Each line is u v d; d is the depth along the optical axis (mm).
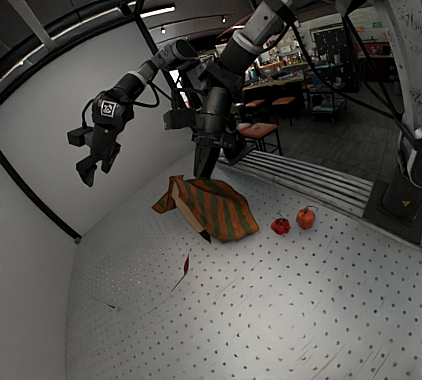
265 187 433
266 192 417
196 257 348
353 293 156
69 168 575
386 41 1666
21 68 878
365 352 82
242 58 196
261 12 125
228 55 200
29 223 399
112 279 383
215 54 4929
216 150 289
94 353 198
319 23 2903
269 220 345
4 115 294
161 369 164
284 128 2308
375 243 187
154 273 353
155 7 1597
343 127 1668
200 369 156
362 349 87
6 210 299
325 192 296
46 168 504
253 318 203
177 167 815
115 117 246
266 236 317
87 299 344
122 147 696
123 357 190
